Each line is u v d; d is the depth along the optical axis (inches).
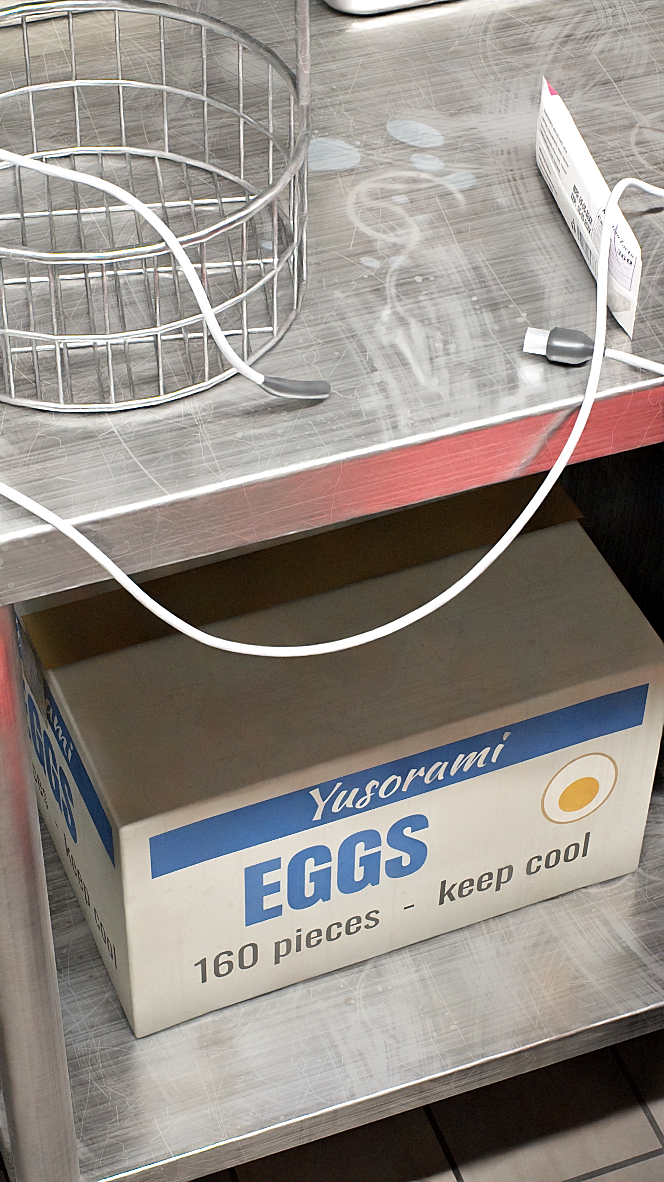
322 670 54.79
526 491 59.15
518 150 45.35
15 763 42.97
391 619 56.01
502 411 39.89
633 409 40.77
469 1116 66.26
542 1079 67.17
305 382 39.44
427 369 40.64
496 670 54.90
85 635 55.44
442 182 44.55
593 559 57.59
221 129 45.66
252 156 45.04
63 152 44.70
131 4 42.45
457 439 39.68
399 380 40.41
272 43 47.87
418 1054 57.07
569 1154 65.46
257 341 41.09
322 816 53.96
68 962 58.79
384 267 42.65
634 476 61.00
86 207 43.77
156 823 51.67
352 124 45.87
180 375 40.40
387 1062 56.89
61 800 57.56
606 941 59.56
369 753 53.12
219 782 52.32
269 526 39.47
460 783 55.23
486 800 56.13
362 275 42.47
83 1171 54.62
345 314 41.67
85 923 59.65
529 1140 65.75
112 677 54.51
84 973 58.56
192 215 43.44
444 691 54.40
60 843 59.91
